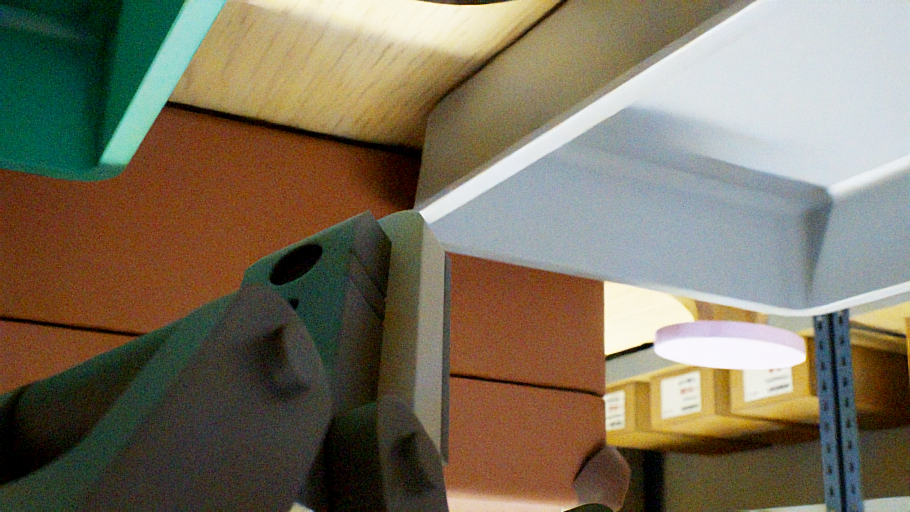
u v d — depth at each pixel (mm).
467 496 463
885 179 496
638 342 832
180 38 293
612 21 338
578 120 333
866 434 2628
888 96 427
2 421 80
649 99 437
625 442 2777
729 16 276
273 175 461
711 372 2409
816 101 434
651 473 3282
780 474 2853
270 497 70
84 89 394
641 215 498
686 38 290
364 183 477
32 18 389
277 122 476
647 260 495
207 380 69
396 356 109
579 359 499
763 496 2893
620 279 488
